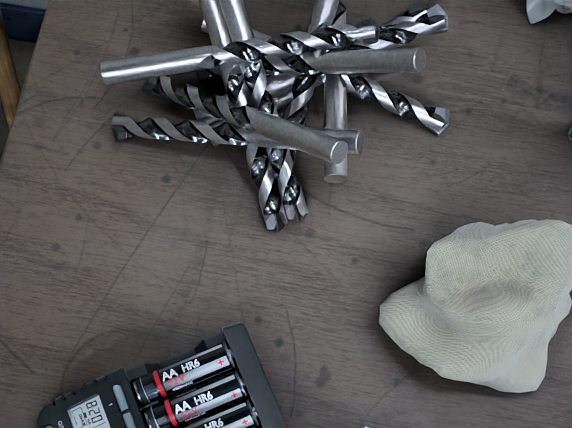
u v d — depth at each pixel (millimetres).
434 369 545
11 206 611
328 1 586
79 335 586
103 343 585
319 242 602
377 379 577
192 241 603
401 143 621
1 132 1608
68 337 586
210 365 547
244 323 588
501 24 646
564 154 618
